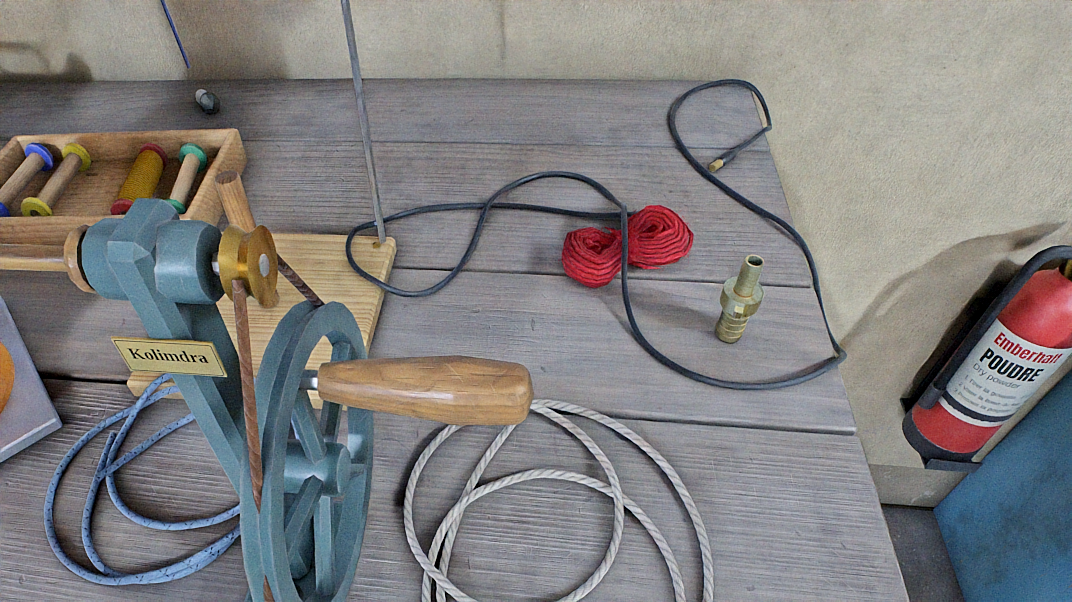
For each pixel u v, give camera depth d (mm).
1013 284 757
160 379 455
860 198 791
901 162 749
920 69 672
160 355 223
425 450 421
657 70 712
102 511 417
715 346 468
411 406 234
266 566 232
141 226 196
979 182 753
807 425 424
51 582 388
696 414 433
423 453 420
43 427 449
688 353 466
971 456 936
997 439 1079
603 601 360
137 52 779
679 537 380
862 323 936
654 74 716
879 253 845
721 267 519
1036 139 706
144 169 600
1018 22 626
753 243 534
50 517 412
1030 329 766
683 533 381
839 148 748
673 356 465
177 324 215
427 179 619
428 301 516
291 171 644
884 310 913
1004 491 1057
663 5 663
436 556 379
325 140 680
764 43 676
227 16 733
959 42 647
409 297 510
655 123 656
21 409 459
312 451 277
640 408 439
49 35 777
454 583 372
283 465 232
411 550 386
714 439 420
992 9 621
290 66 767
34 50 794
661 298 501
